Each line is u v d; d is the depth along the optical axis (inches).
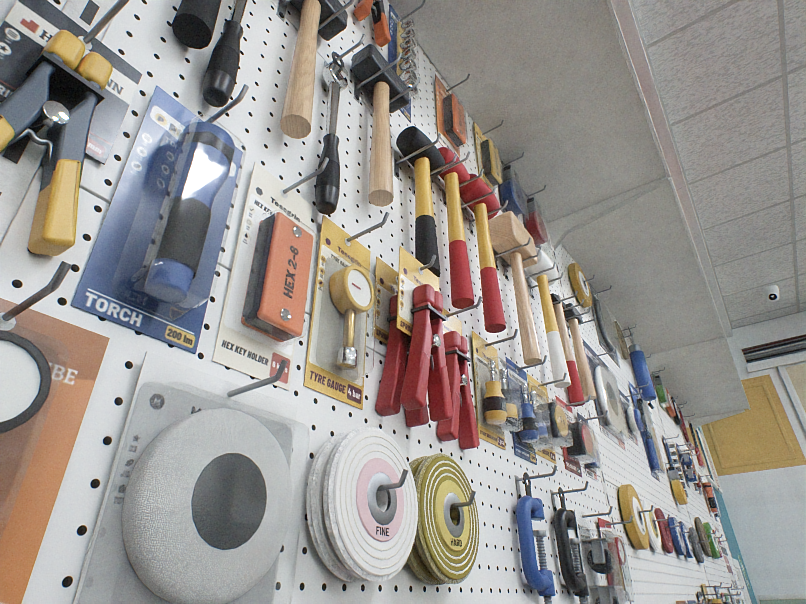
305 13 24.91
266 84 22.41
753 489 180.99
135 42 16.90
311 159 23.50
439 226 33.79
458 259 30.82
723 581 92.28
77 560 10.91
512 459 31.60
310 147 23.75
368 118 29.99
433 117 39.89
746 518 178.70
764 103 112.79
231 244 17.60
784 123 117.66
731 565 110.52
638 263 70.83
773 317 198.82
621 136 51.45
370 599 17.73
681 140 121.32
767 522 175.01
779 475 178.49
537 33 41.97
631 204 60.29
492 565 25.44
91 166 14.13
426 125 37.96
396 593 18.93
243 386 14.83
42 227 11.67
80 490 11.38
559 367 40.89
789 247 159.36
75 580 10.77
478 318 34.35
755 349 198.81
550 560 31.52
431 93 41.40
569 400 45.56
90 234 13.48
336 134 26.20
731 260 164.64
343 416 19.62
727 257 163.23
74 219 12.22
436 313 23.47
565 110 48.59
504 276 42.05
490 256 34.91
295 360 18.41
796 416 182.73
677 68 104.86
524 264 42.64
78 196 12.49
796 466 176.87
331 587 16.46
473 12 40.37
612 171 55.60
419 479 20.10
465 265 30.64
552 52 43.45
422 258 26.84
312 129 24.41
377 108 28.61
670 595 54.86
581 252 68.30
